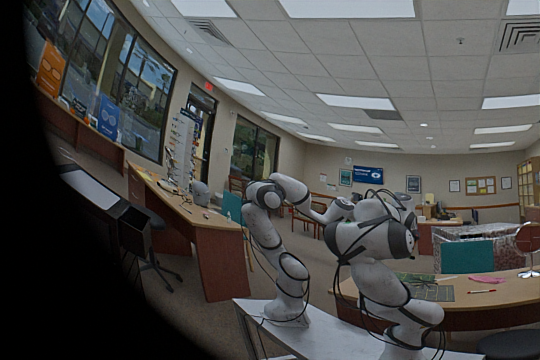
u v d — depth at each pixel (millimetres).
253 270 1092
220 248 718
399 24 2337
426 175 7554
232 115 4588
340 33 2442
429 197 6084
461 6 2165
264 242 521
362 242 428
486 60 2869
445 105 3984
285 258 534
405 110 4209
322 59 2857
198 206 961
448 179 7478
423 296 746
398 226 488
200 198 1035
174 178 1620
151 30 2517
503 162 7786
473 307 624
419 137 5849
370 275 361
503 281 935
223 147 3951
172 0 2000
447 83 3319
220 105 4248
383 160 7813
